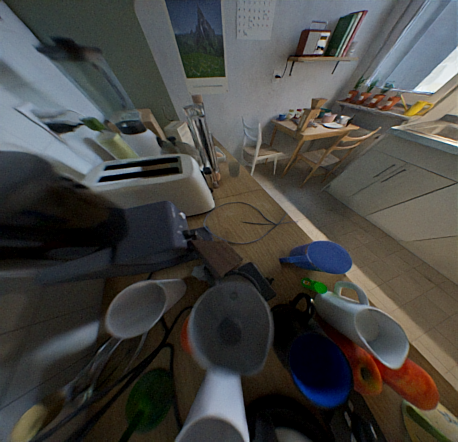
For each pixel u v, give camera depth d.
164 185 0.244
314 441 0.153
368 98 1.300
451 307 0.914
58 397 0.121
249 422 0.164
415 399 0.154
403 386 0.161
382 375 0.175
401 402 0.187
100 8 0.443
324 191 1.691
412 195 0.971
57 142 0.337
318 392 0.141
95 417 0.118
